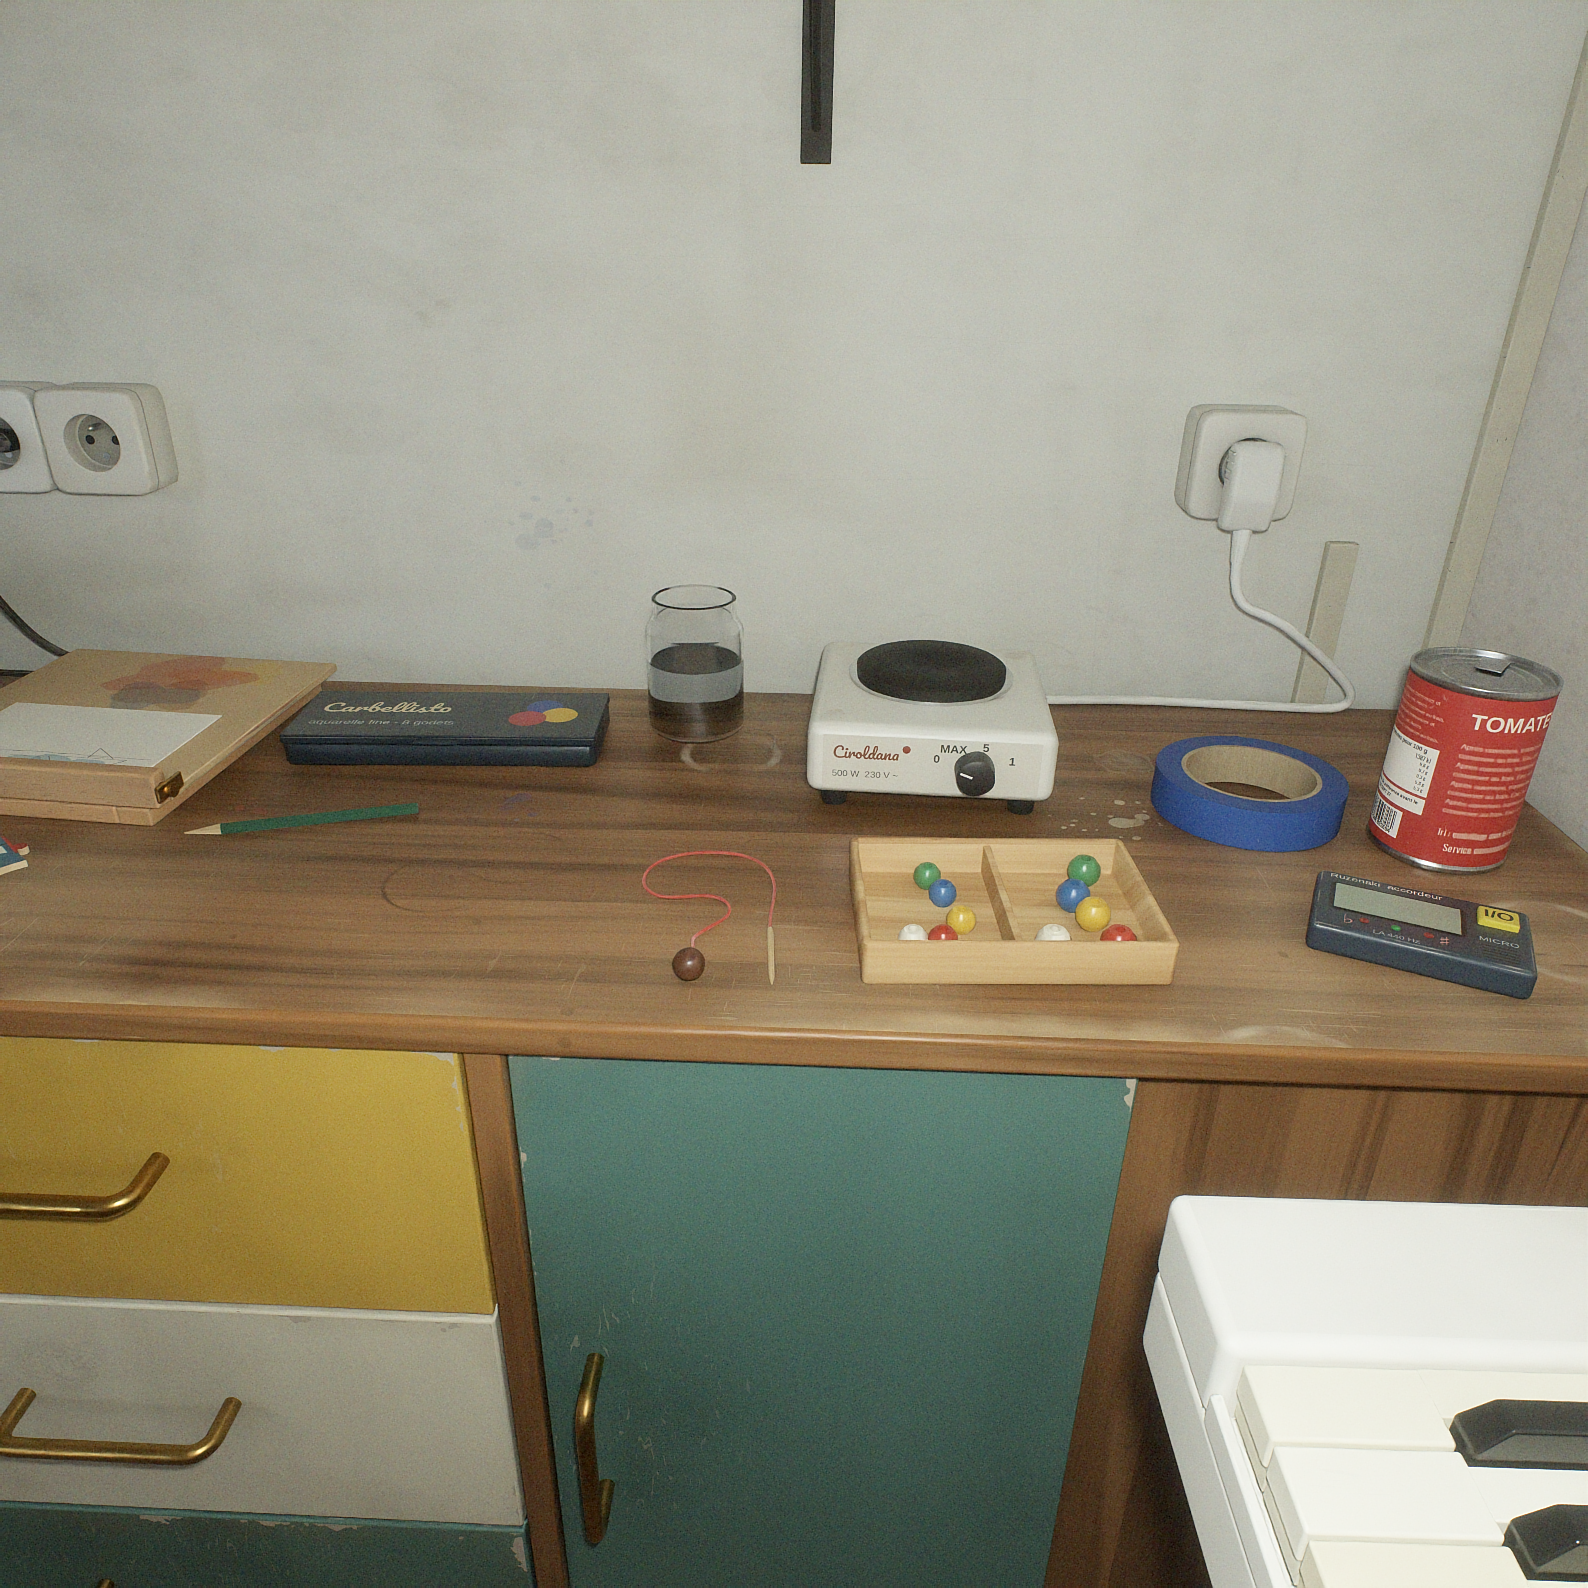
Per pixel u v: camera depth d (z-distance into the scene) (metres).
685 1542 0.714
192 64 0.745
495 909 0.610
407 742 0.758
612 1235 0.600
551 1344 0.639
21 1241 0.611
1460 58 0.716
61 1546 0.732
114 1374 0.656
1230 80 0.726
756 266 0.784
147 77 0.749
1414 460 0.822
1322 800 0.681
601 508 0.860
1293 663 0.892
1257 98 0.729
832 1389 0.646
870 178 0.758
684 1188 0.584
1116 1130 0.556
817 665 0.908
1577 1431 0.288
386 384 0.827
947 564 0.869
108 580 0.901
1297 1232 0.353
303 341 0.817
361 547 0.881
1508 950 0.558
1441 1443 0.296
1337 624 0.867
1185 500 0.811
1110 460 0.831
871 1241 0.595
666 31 0.726
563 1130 0.570
